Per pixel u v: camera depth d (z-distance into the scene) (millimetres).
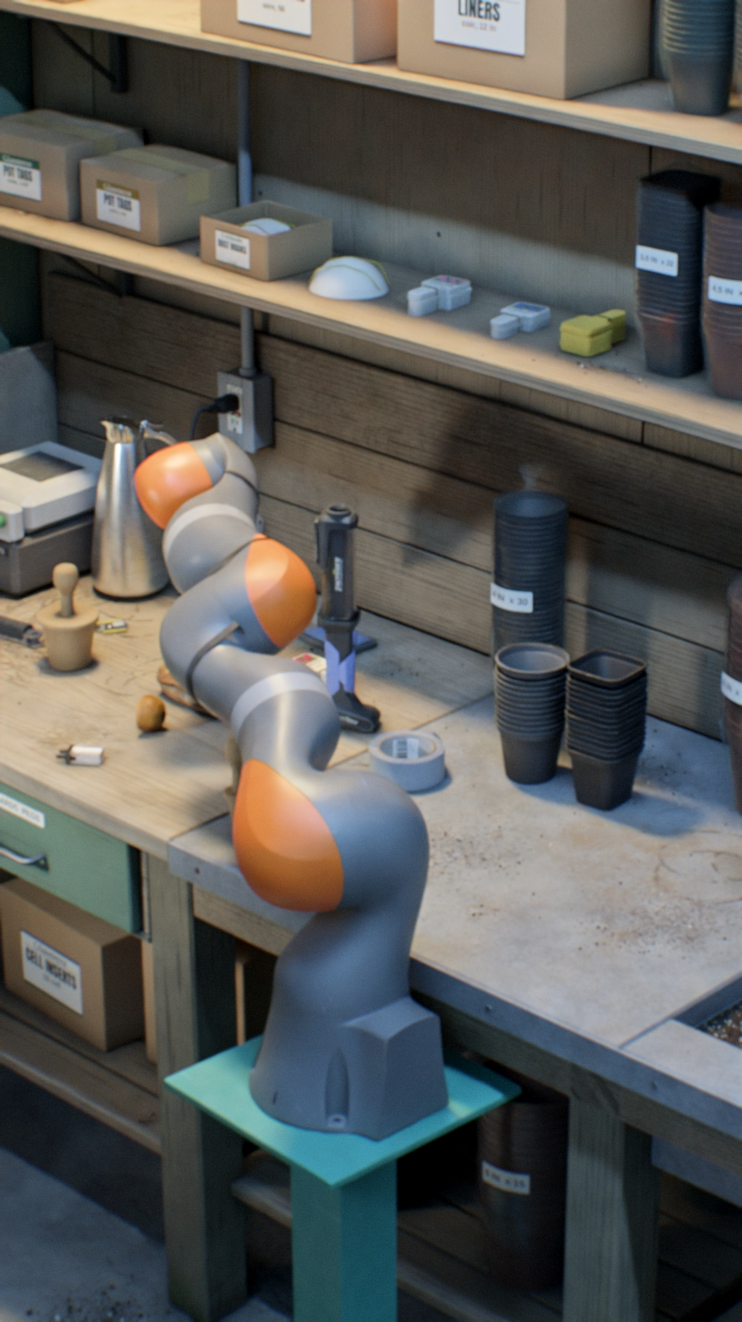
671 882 3944
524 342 4224
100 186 4757
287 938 3980
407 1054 3627
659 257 4006
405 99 4499
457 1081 3771
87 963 4650
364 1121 3641
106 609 4825
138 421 4822
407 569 4734
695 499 4275
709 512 4262
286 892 3556
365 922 3631
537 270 4403
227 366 4909
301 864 3540
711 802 4170
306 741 3683
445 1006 3790
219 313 4923
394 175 4557
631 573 4399
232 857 4006
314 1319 3861
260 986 4488
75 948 4666
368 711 4392
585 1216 3710
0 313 5178
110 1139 4864
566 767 4277
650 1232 3735
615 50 4064
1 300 5173
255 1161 4424
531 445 4474
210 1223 4316
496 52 4050
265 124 4728
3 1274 4492
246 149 4705
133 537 4813
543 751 4197
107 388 5145
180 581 4051
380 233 4611
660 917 3851
